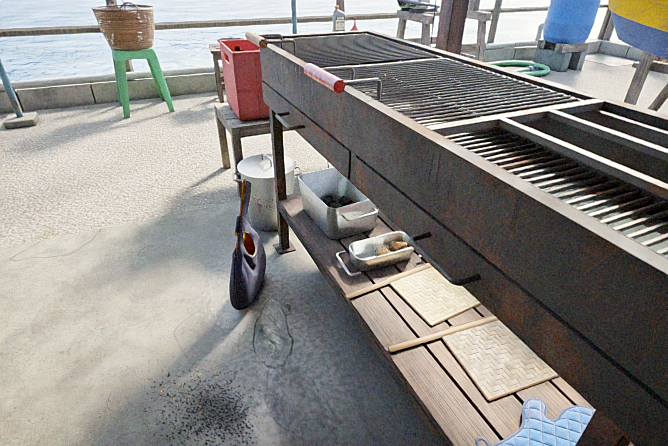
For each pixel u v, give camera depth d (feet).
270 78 4.306
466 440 2.637
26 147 8.478
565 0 13.849
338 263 4.142
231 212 6.442
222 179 7.385
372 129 2.600
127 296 4.833
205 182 7.279
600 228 1.331
